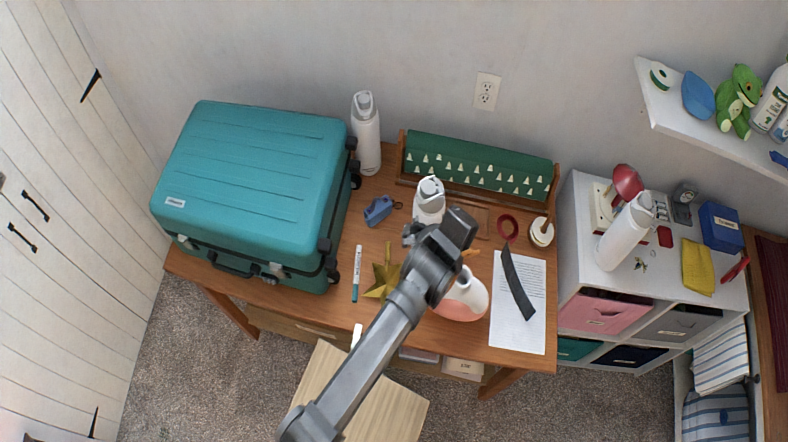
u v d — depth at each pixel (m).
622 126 0.949
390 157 1.198
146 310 1.664
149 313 1.690
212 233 0.849
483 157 1.033
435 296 0.525
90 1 0.953
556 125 1.021
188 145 0.948
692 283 0.901
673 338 1.167
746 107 0.634
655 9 0.670
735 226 0.939
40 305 0.958
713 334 1.044
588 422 1.488
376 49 0.975
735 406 1.107
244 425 1.501
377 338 0.493
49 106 0.938
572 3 0.738
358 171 1.057
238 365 1.623
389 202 1.068
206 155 0.928
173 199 0.870
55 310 1.040
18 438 0.772
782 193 0.875
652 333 1.159
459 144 1.045
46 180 0.969
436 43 0.920
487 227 1.073
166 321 1.700
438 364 1.481
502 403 1.554
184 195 0.875
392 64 1.002
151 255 1.684
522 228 1.084
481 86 0.983
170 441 1.435
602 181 1.087
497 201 1.096
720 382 0.962
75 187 1.129
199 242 0.919
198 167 0.914
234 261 0.960
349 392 0.458
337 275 0.973
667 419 1.446
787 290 0.878
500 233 1.075
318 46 1.003
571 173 1.111
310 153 0.924
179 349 1.640
